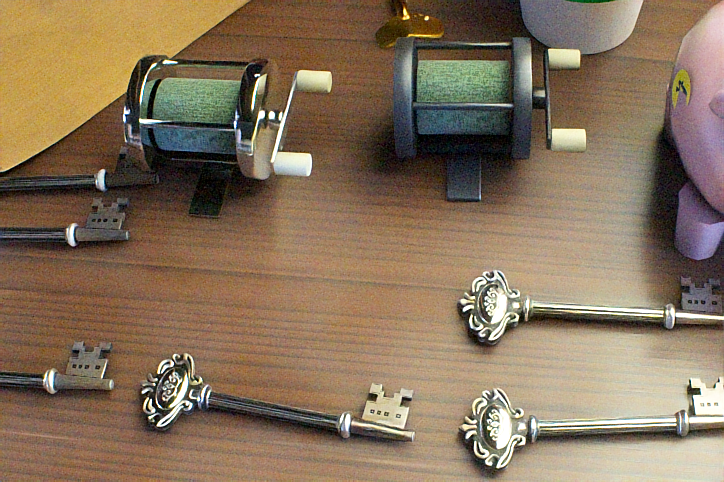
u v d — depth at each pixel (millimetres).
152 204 528
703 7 581
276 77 510
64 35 592
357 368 476
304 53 575
